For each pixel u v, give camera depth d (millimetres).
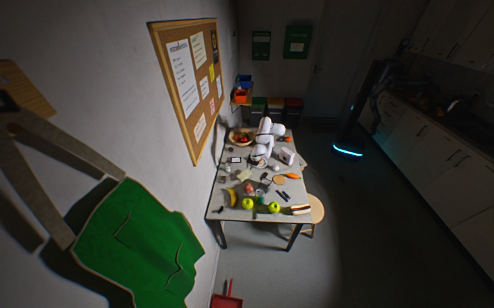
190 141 790
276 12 2277
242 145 1574
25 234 220
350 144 2437
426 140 1849
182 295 731
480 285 1309
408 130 2091
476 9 1570
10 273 204
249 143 1594
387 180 2220
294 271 1426
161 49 509
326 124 3332
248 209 1106
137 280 397
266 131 1086
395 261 1470
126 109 403
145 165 484
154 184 531
